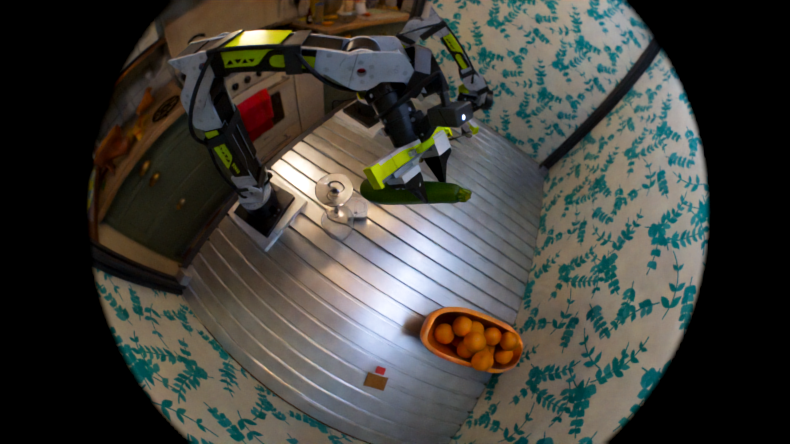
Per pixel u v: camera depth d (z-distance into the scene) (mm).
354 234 565
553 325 384
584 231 456
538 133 805
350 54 184
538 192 823
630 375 100
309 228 543
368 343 449
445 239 618
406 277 544
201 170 845
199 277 397
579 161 620
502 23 514
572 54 439
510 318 546
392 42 223
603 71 391
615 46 271
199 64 120
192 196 861
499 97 792
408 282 540
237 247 467
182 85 606
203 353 249
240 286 427
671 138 154
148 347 103
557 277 480
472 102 625
